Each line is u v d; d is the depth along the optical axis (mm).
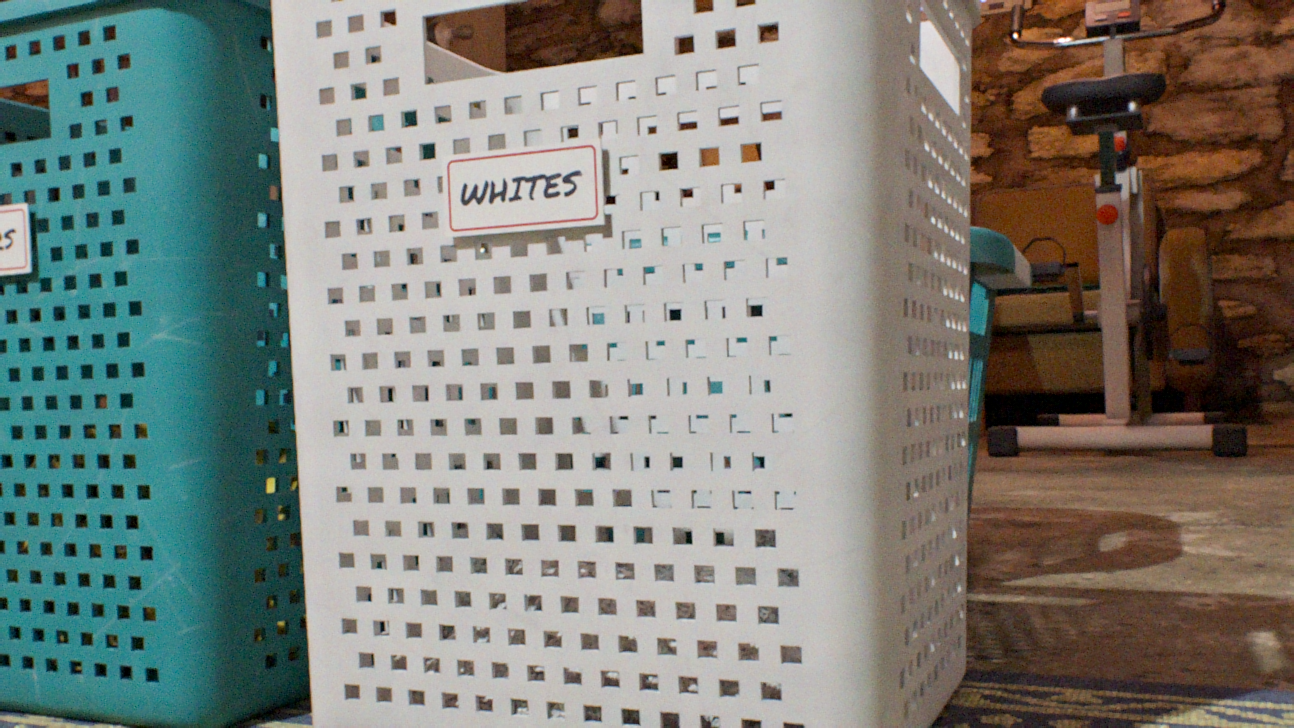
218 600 511
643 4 419
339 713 478
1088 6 2975
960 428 539
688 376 416
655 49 418
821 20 396
